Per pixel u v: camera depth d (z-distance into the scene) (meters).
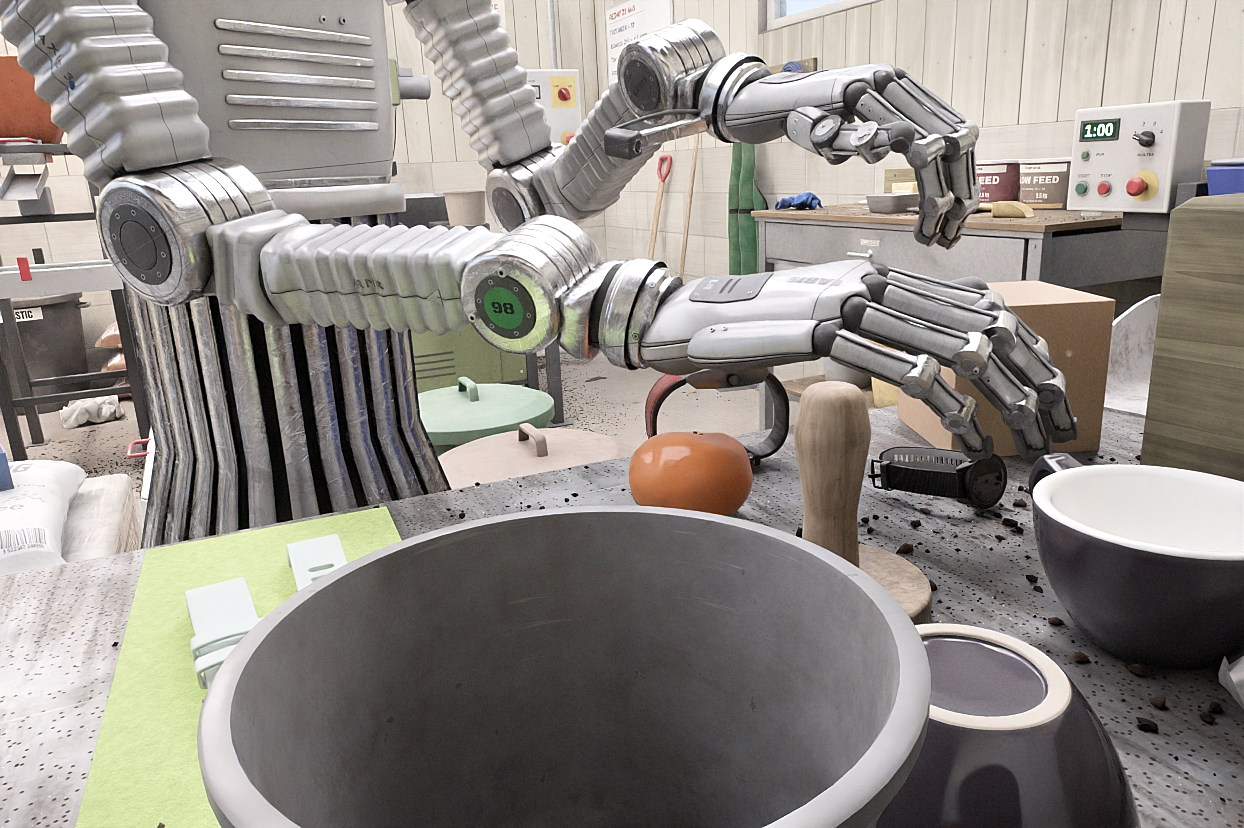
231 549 0.480
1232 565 0.298
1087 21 2.532
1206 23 2.244
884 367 0.415
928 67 3.096
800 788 0.203
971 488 0.480
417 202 4.413
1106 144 1.903
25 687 0.360
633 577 0.226
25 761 0.314
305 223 0.624
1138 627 0.321
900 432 0.636
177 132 0.618
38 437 3.791
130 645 0.384
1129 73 2.444
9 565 1.424
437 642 0.216
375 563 0.203
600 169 0.811
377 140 0.810
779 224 3.015
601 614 0.229
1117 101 2.487
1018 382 0.419
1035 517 0.354
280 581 0.439
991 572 0.420
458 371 3.653
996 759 0.214
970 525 0.474
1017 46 2.754
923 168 0.543
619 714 0.233
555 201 0.885
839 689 0.187
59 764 0.311
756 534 0.209
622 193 5.531
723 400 4.015
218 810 0.127
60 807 0.290
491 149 0.927
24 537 1.447
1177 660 0.326
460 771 0.222
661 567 0.224
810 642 0.197
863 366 0.420
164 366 0.778
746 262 4.166
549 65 5.455
